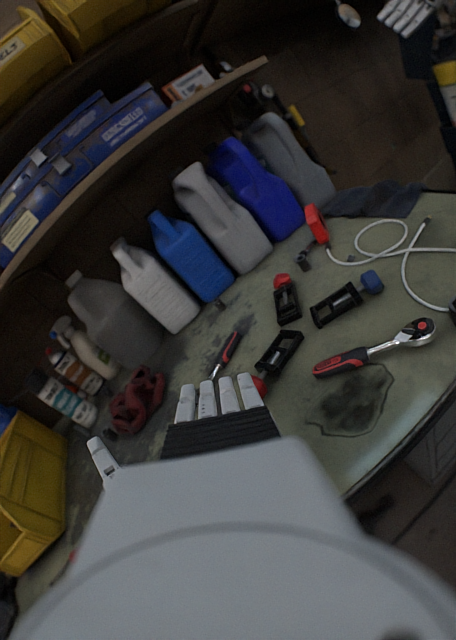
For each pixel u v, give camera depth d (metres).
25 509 0.379
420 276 0.335
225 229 0.615
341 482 0.232
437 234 0.360
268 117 0.549
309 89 0.742
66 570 0.329
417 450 0.502
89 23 0.243
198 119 0.628
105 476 0.151
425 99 0.895
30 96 0.311
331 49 0.689
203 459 0.076
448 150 0.487
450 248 0.326
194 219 0.645
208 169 0.685
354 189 0.608
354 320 0.365
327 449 0.267
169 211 0.772
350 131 0.857
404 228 0.421
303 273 0.526
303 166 0.614
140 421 0.490
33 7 0.328
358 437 0.254
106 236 0.732
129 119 0.411
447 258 0.320
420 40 0.370
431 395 0.231
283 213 0.647
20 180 0.396
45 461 0.551
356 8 0.618
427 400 0.231
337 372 0.316
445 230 0.353
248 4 0.405
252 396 0.226
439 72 0.352
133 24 0.313
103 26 0.271
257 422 0.165
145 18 0.313
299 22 0.612
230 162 0.616
